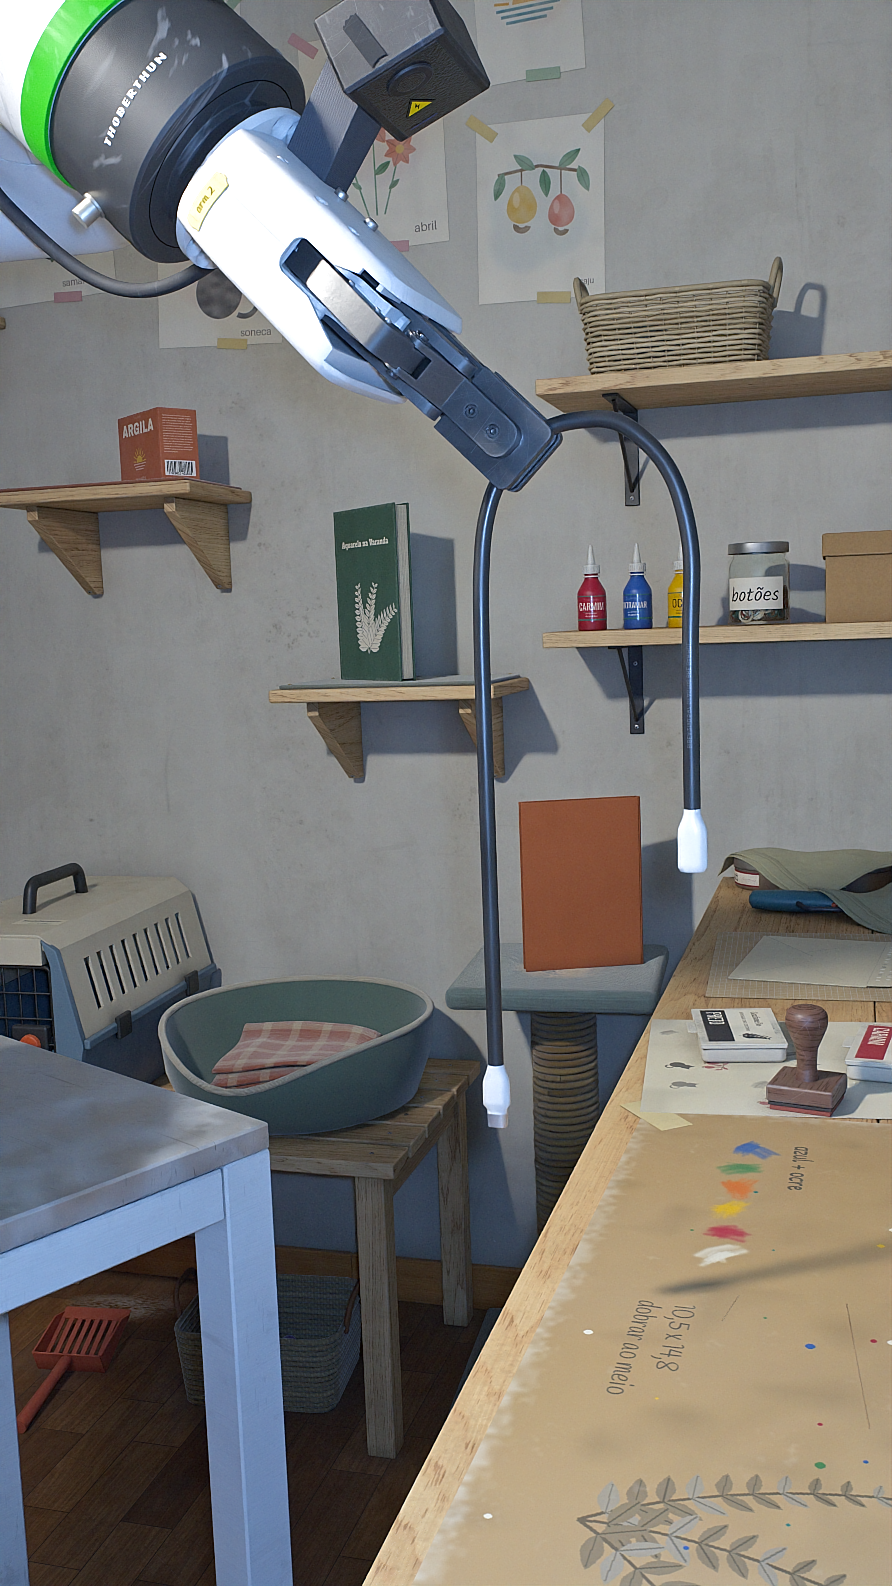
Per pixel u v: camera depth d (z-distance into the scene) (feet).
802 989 3.798
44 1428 6.233
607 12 6.230
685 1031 3.460
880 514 6.183
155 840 7.369
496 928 1.990
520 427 1.860
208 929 7.350
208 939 7.357
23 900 6.469
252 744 7.147
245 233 1.802
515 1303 2.130
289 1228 7.443
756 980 3.905
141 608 7.221
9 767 7.555
